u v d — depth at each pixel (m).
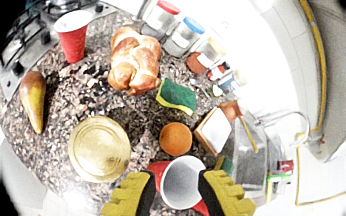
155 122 0.254
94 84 0.190
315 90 0.311
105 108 0.195
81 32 0.112
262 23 0.243
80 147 0.092
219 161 0.321
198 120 0.338
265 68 0.387
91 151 0.099
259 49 0.332
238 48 0.367
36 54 0.076
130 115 0.224
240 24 0.283
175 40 0.305
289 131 0.671
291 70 0.327
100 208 0.119
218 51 0.303
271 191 0.634
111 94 0.210
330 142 0.265
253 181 0.608
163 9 0.223
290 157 0.893
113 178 0.103
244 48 0.357
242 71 0.448
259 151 0.706
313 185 0.430
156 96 0.278
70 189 0.098
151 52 0.220
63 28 0.087
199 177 0.079
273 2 0.154
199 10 0.284
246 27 0.283
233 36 0.333
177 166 0.196
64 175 0.101
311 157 0.628
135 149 0.208
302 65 0.275
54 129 0.114
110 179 0.100
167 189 0.178
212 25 0.315
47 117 0.106
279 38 0.253
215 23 0.306
